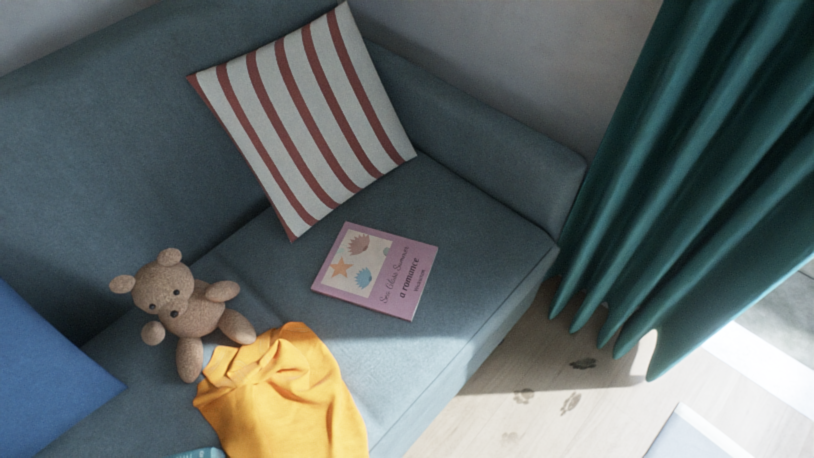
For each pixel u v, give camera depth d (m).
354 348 0.928
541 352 1.362
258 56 0.952
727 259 1.018
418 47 1.305
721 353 1.336
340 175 1.064
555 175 0.981
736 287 0.913
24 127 0.763
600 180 1.088
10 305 0.767
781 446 1.193
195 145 0.995
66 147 0.820
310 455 0.820
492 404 1.283
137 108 0.876
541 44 1.014
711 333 0.978
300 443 0.825
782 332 1.367
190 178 1.023
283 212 1.035
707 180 0.873
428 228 1.091
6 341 0.753
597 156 0.982
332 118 1.023
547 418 1.256
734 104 0.704
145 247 1.022
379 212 1.123
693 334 1.041
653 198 0.845
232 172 1.094
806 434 1.207
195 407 0.870
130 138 0.892
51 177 0.825
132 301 1.061
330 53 1.014
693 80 0.752
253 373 0.870
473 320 0.965
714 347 1.346
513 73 1.122
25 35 0.878
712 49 0.715
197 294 0.870
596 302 1.205
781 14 0.549
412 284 0.993
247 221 1.196
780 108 0.625
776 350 1.335
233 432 0.820
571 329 1.334
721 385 1.287
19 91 0.763
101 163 0.875
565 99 1.062
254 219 1.143
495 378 1.324
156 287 0.776
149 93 0.879
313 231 1.096
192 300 0.861
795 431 1.212
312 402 0.854
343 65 1.031
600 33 0.903
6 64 0.881
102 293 0.998
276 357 0.886
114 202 0.927
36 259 0.870
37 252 0.866
